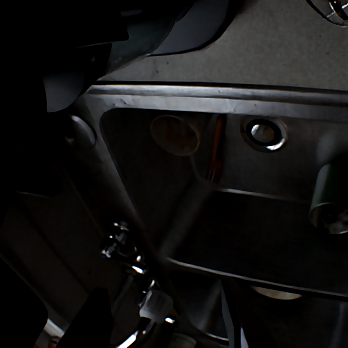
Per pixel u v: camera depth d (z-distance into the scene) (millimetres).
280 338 891
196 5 288
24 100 151
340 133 581
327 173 612
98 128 514
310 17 298
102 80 450
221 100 400
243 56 354
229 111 406
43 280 633
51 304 655
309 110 364
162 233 713
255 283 650
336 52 311
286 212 719
